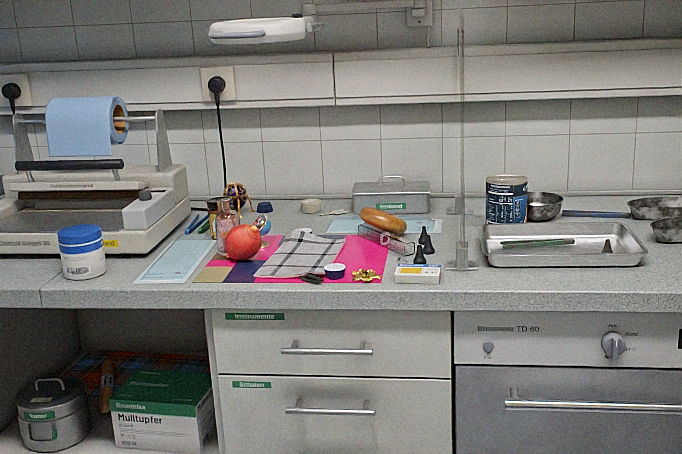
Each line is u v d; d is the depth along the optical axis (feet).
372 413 4.695
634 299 4.341
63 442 5.622
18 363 6.154
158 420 5.485
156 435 5.529
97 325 7.106
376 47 6.068
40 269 5.160
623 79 5.721
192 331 6.998
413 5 5.706
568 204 5.988
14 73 6.305
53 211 5.753
